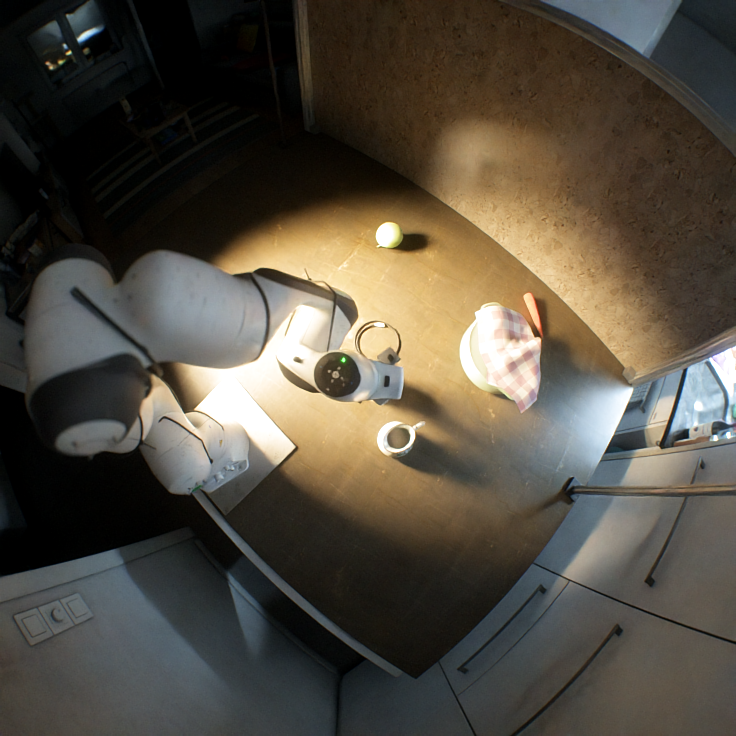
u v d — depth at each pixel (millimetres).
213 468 708
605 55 319
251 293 327
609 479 972
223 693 625
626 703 238
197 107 2671
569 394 900
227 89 2628
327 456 827
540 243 914
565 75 432
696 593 313
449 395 888
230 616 1079
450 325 952
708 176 327
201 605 995
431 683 751
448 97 718
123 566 805
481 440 852
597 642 452
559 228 810
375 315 953
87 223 2097
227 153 2317
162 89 2963
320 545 754
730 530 332
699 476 541
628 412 1159
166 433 452
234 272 986
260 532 756
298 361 503
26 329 167
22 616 295
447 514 788
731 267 396
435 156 957
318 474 812
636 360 870
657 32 506
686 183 389
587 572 705
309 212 1071
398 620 691
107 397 186
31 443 1485
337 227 1052
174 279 227
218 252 1011
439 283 996
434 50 598
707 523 416
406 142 990
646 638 341
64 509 1381
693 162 340
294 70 1965
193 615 900
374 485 809
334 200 1093
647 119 364
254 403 853
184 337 251
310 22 706
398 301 970
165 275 222
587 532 861
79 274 202
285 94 2170
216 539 1441
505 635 749
